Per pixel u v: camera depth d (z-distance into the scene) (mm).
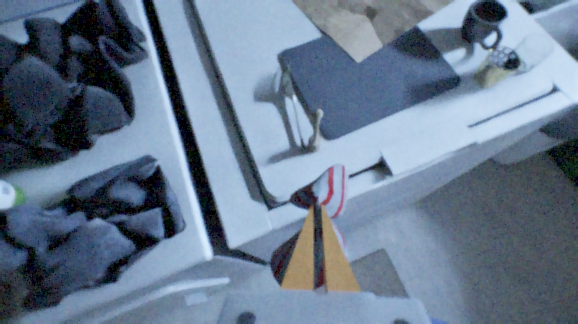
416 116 480
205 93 522
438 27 553
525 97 490
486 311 1171
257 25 566
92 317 495
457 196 1355
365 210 726
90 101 432
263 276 1242
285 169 450
